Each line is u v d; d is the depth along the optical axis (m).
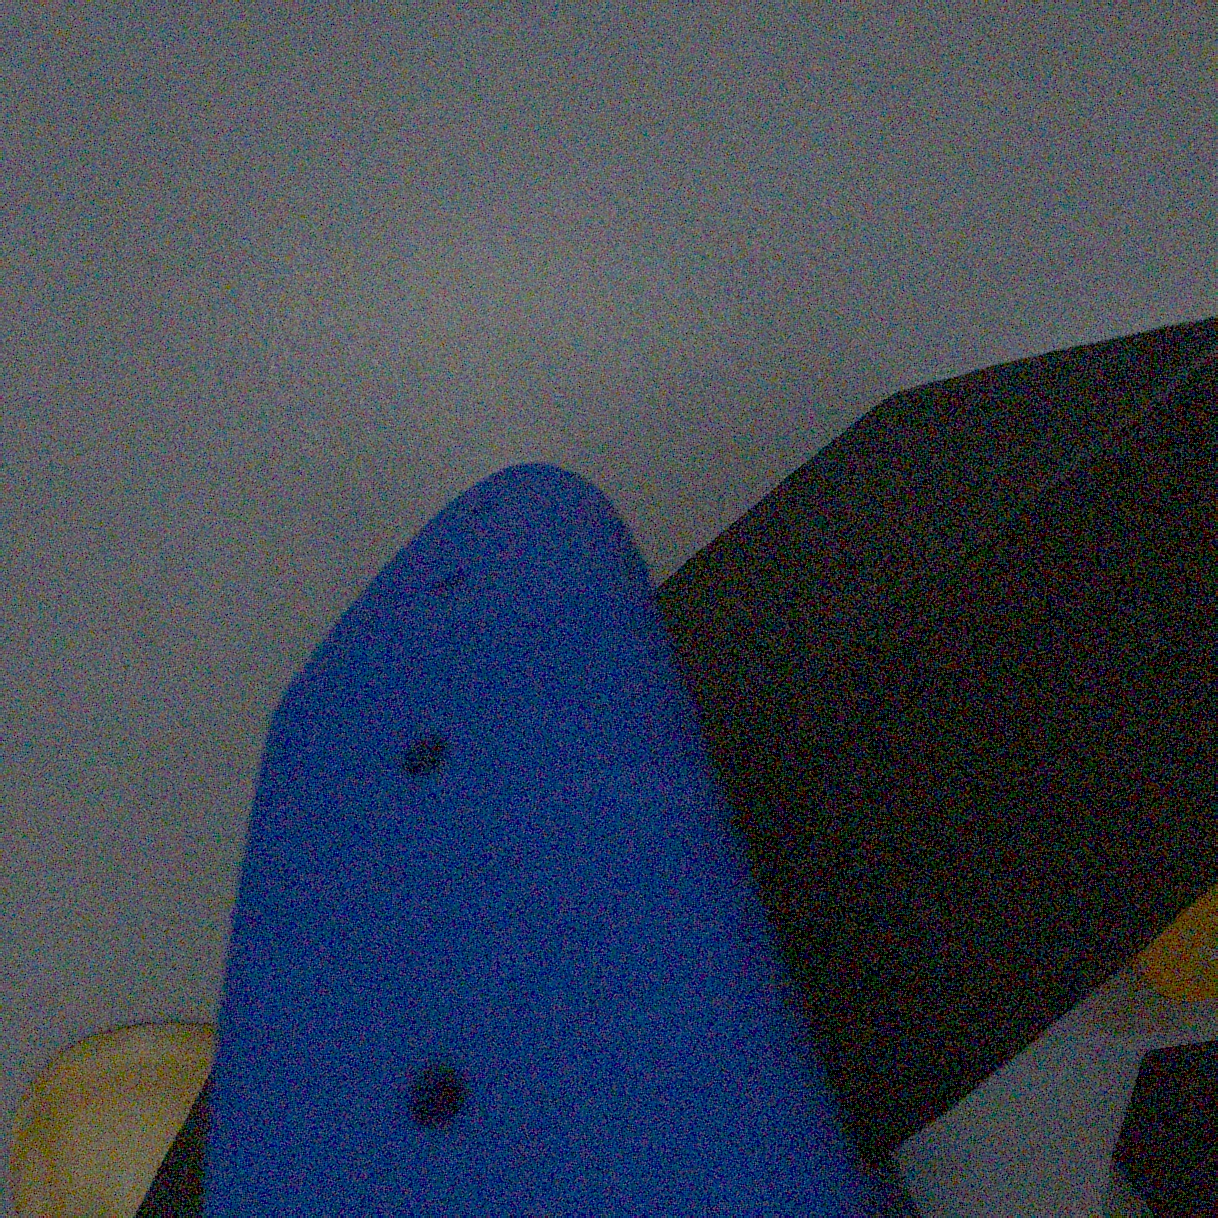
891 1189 0.126
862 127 0.084
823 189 0.086
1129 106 0.089
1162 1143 0.138
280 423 0.080
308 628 0.089
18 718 0.081
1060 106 0.087
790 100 0.081
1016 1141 0.144
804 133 0.083
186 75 0.063
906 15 0.080
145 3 0.058
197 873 0.094
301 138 0.069
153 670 0.085
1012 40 0.083
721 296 0.088
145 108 0.063
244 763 0.092
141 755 0.088
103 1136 0.089
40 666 0.080
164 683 0.086
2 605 0.077
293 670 0.090
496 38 0.071
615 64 0.075
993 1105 0.140
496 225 0.079
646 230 0.083
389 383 0.082
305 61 0.066
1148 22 0.085
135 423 0.075
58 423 0.072
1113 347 0.050
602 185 0.080
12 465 0.072
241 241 0.072
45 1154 0.089
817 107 0.082
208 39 0.062
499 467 0.089
